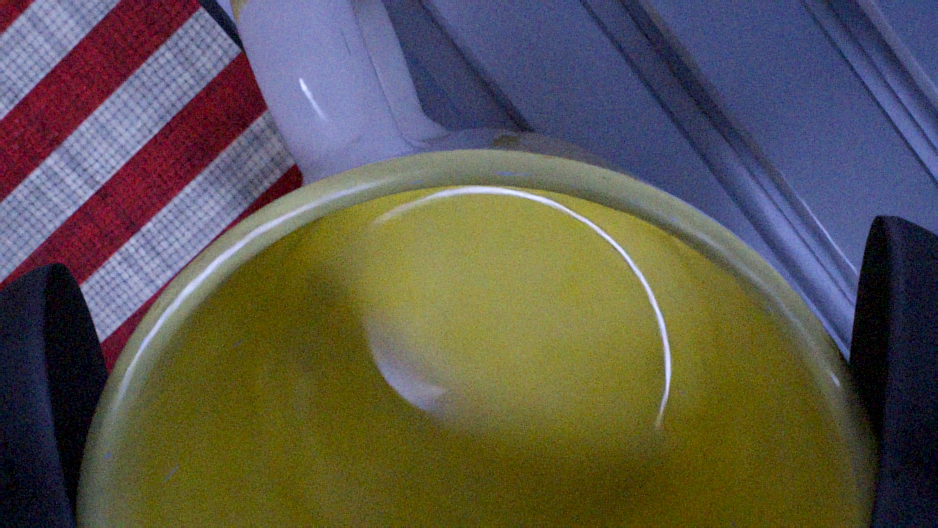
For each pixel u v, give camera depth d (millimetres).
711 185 150
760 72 147
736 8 145
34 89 150
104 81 150
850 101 147
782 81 147
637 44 158
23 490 65
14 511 66
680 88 159
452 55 160
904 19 145
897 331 65
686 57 148
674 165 150
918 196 149
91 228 154
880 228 85
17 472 65
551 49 147
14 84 150
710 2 145
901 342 64
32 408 66
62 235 154
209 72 149
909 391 63
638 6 149
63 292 92
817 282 164
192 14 147
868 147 148
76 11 148
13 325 70
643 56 159
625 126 149
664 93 160
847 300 165
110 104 150
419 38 160
